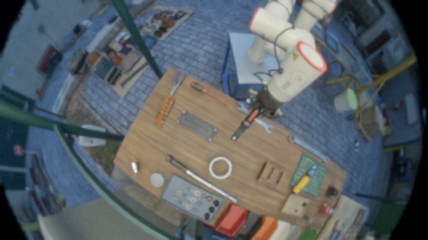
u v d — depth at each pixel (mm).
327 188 626
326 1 237
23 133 1103
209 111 721
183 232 1101
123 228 532
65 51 1827
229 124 709
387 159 1390
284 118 1601
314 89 1708
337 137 1555
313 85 1722
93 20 2082
